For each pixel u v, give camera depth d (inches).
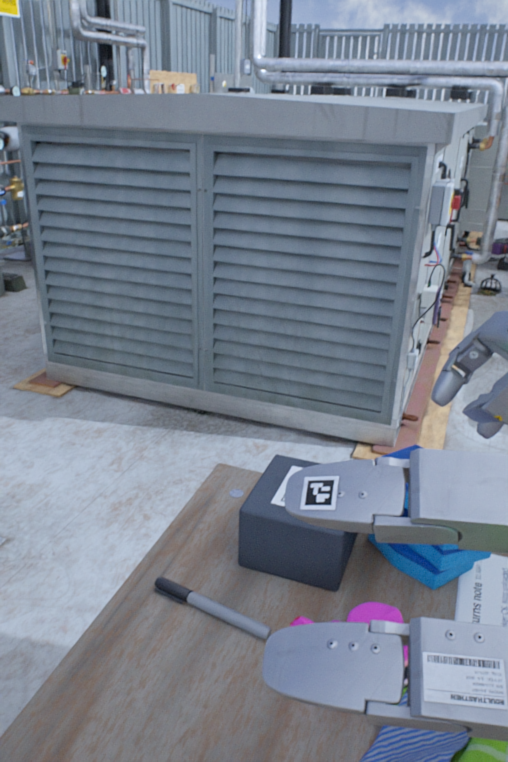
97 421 103.00
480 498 7.94
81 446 95.72
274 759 18.86
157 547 27.49
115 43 200.35
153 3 243.66
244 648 22.62
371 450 96.02
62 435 98.56
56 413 105.11
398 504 8.25
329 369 94.13
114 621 23.60
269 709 20.40
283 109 80.58
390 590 25.48
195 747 19.13
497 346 22.45
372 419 95.23
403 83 160.61
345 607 24.57
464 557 25.14
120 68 214.39
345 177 82.93
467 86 153.00
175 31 262.92
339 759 18.91
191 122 85.36
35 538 75.98
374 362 91.23
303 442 98.68
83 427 101.06
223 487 31.79
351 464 8.81
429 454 8.40
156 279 98.72
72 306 106.97
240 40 162.97
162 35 253.85
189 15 271.70
